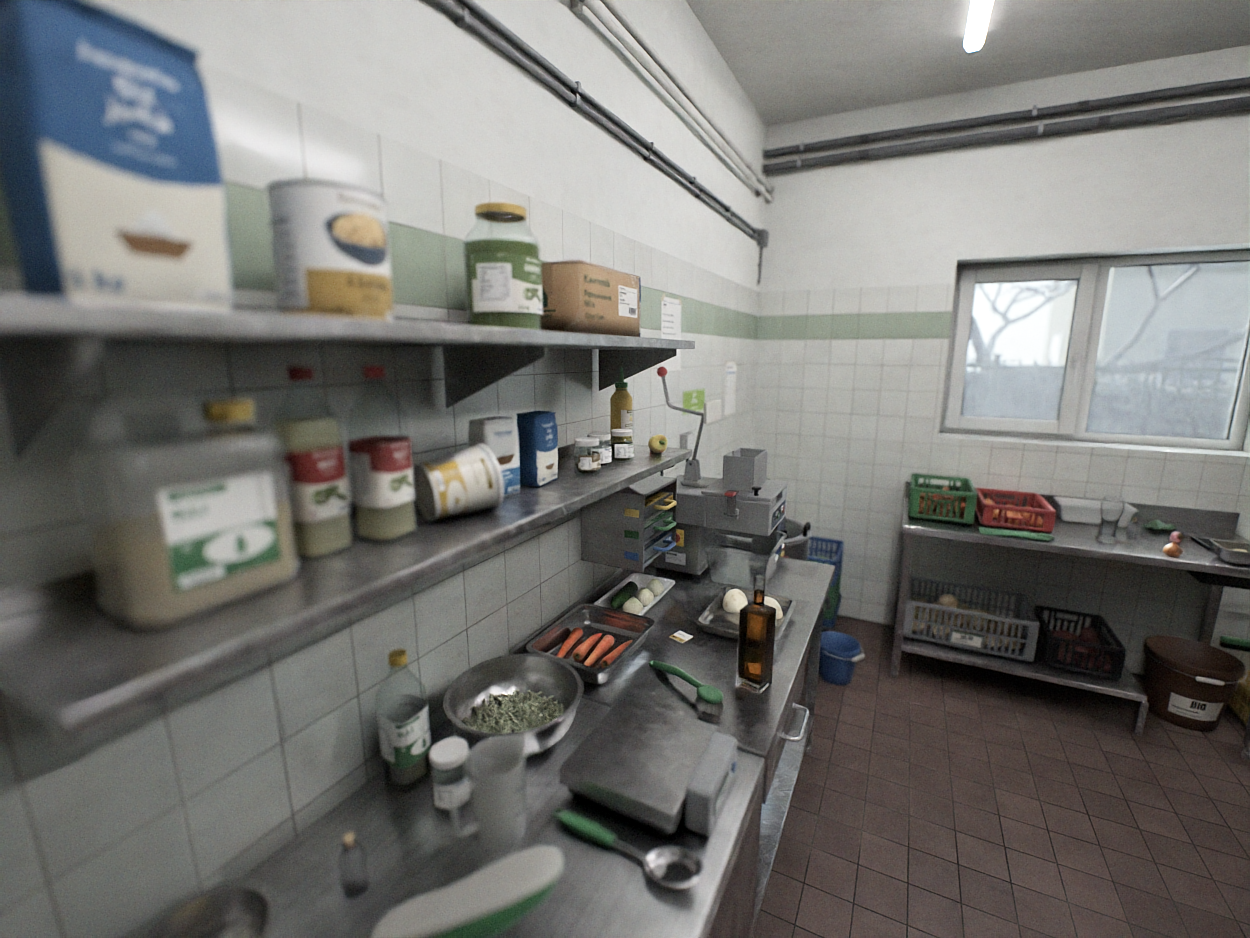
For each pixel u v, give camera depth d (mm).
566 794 1062
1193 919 1638
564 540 1698
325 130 910
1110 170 2647
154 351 729
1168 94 2455
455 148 1170
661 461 1545
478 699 1302
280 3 829
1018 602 3021
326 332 622
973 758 2341
